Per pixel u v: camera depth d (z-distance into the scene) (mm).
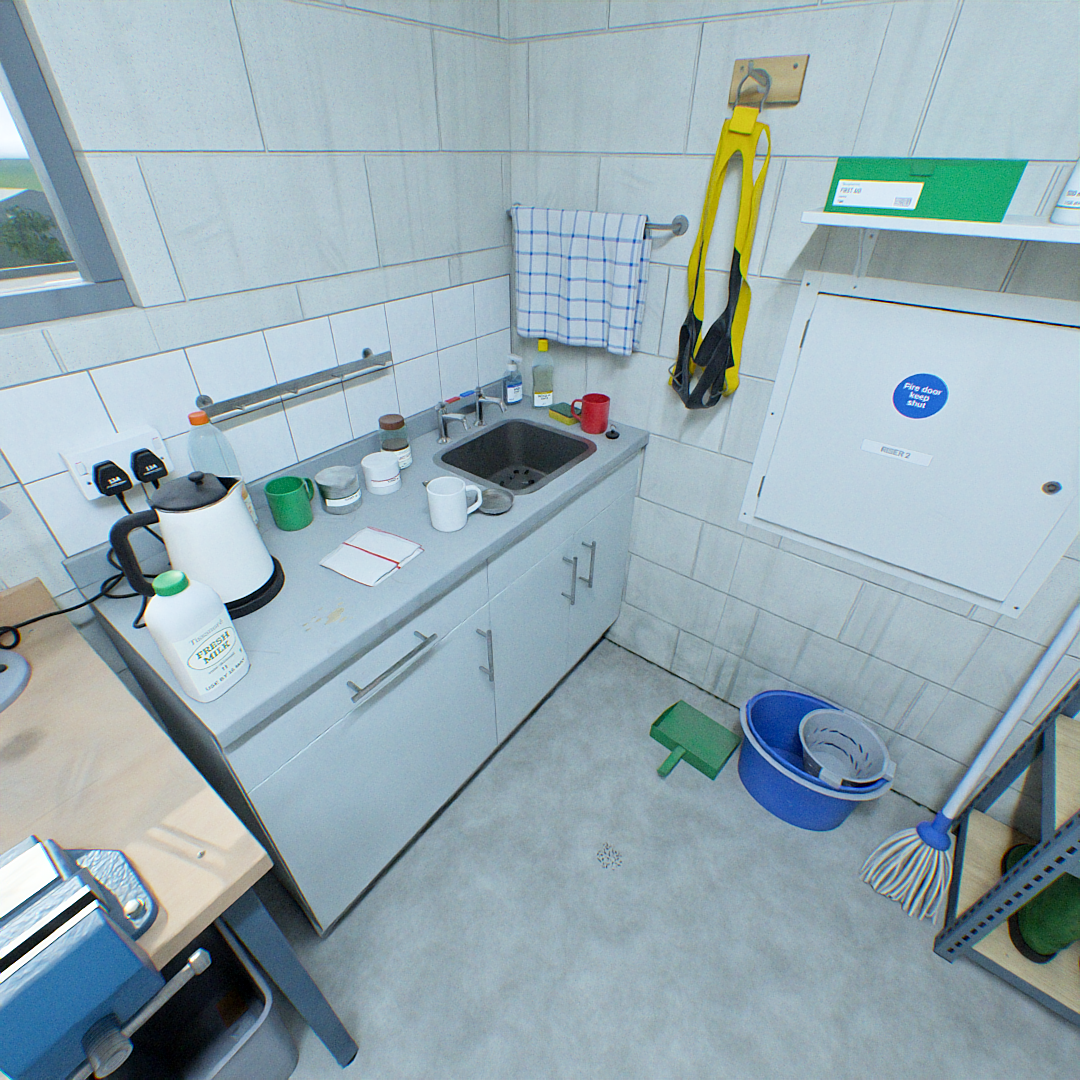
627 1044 1193
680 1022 1224
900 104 986
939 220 878
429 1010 1237
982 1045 1197
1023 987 1220
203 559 904
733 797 1649
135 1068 993
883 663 1502
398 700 1135
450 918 1385
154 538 1098
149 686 1060
